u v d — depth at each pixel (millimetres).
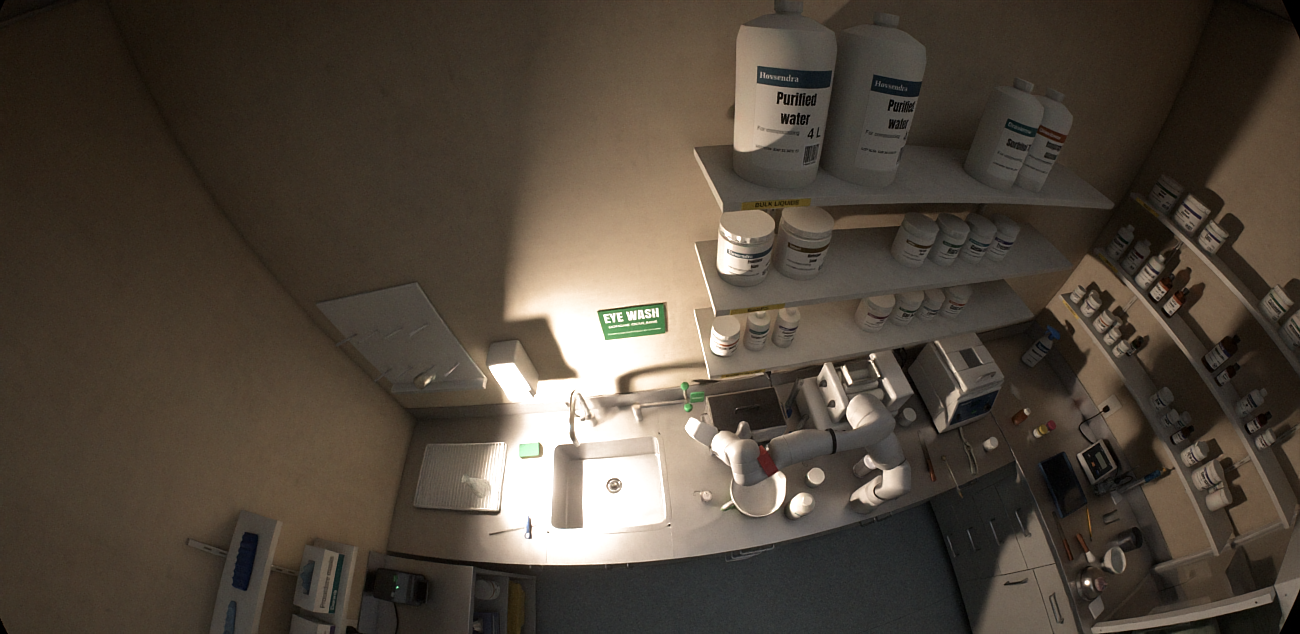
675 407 1470
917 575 1440
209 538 434
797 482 1191
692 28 527
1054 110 400
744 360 916
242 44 360
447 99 575
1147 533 541
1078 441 974
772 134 481
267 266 781
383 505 1156
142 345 371
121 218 309
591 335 1145
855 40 397
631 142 692
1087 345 1038
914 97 417
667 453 1336
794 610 1474
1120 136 558
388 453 1271
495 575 1342
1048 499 872
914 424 1256
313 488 841
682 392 1450
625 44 544
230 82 402
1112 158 628
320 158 599
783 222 696
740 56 441
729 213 714
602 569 1751
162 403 406
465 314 1026
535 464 1344
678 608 1570
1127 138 554
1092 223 865
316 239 752
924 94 597
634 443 1438
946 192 523
